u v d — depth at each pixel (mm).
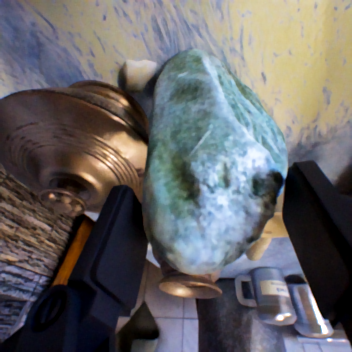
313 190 55
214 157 72
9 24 141
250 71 151
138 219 85
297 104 167
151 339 835
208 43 139
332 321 56
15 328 779
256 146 74
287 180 70
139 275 79
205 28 133
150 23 134
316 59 141
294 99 164
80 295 58
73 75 164
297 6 122
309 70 146
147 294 966
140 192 161
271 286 426
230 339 450
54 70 162
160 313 887
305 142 194
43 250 937
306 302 441
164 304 904
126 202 77
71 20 136
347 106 165
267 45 137
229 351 438
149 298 950
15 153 134
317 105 166
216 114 79
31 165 137
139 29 137
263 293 426
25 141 125
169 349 789
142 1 126
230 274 515
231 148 73
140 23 134
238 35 135
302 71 147
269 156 73
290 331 683
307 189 57
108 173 138
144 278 1026
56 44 148
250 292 509
